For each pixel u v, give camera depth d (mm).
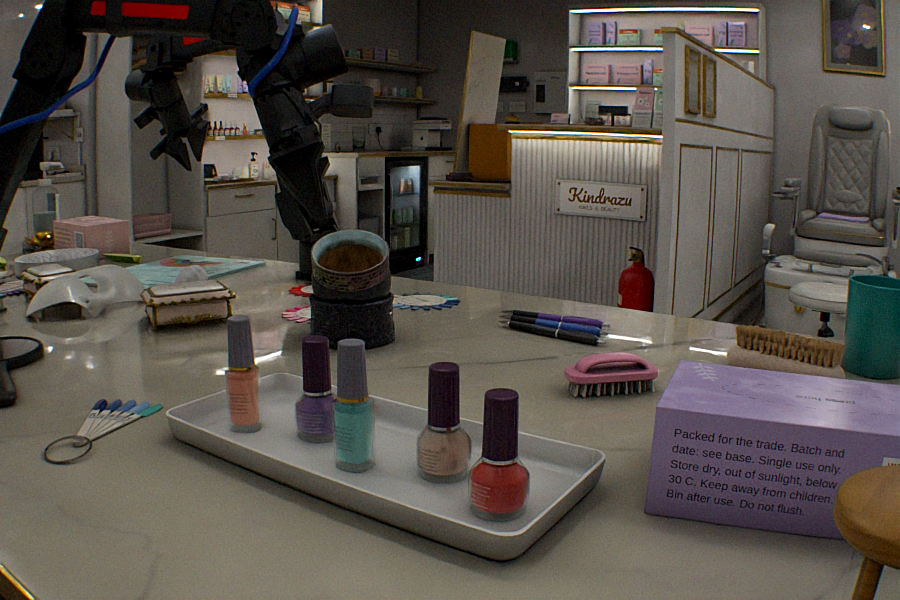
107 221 1391
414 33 6255
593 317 928
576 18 5395
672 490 422
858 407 405
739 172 3912
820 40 4509
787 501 394
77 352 737
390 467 489
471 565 379
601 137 3642
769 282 3467
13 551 350
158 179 4305
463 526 382
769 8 4658
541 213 3906
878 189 4009
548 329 834
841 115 4114
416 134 5982
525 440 503
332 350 772
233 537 396
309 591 349
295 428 551
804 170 4779
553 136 3777
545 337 833
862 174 4094
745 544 390
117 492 437
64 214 3823
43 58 716
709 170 3314
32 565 340
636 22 5218
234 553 379
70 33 748
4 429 518
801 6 4525
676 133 2807
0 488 421
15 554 348
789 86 4711
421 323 889
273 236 4708
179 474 471
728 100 3546
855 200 4115
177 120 1278
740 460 402
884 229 3678
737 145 3810
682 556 382
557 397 640
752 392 437
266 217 4631
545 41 5669
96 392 618
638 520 425
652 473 426
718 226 3583
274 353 756
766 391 439
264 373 691
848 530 176
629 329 871
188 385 649
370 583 359
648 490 429
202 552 377
